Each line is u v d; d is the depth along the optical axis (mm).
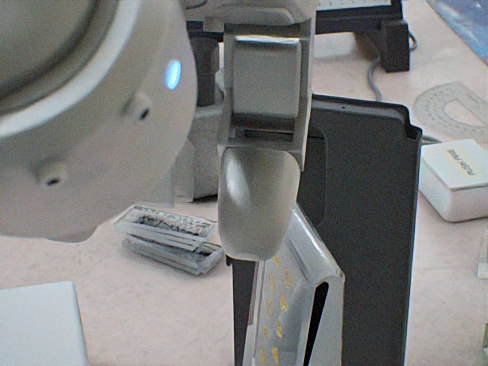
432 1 1102
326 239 535
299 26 326
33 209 177
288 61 314
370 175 510
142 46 162
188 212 747
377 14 949
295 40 317
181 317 642
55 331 508
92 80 159
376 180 510
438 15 1070
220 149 328
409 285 542
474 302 650
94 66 159
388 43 939
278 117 331
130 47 161
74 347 498
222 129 328
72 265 692
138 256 700
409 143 496
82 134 159
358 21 947
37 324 512
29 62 156
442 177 727
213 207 753
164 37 165
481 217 736
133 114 162
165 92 175
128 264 692
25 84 159
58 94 158
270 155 321
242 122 334
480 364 599
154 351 614
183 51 182
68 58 160
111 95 160
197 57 712
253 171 319
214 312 646
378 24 950
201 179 748
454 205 722
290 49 313
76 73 159
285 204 319
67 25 157
